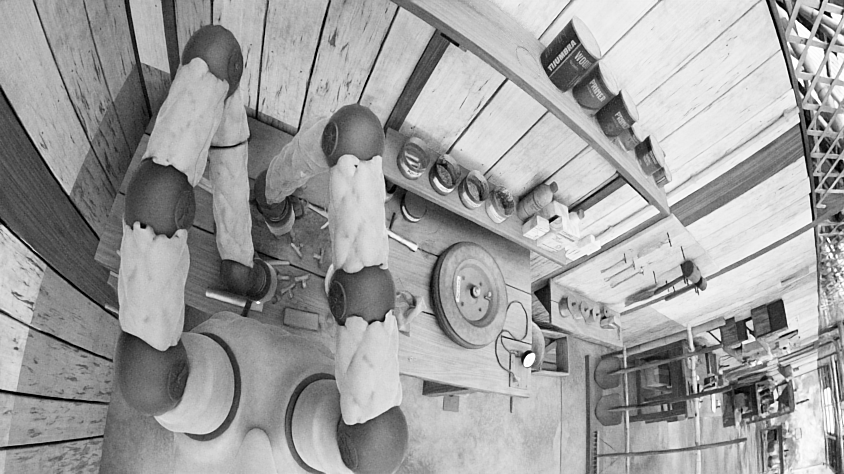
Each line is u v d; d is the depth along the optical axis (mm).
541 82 741
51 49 451
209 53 379
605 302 2125
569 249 1677
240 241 572
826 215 1023
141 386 314
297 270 1085
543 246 1348
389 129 1138
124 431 1163
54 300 660
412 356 1205
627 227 1449
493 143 1166
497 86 972
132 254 313
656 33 721
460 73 953
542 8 753
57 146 576
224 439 493
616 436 2916
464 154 1230
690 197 1201
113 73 781
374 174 486
